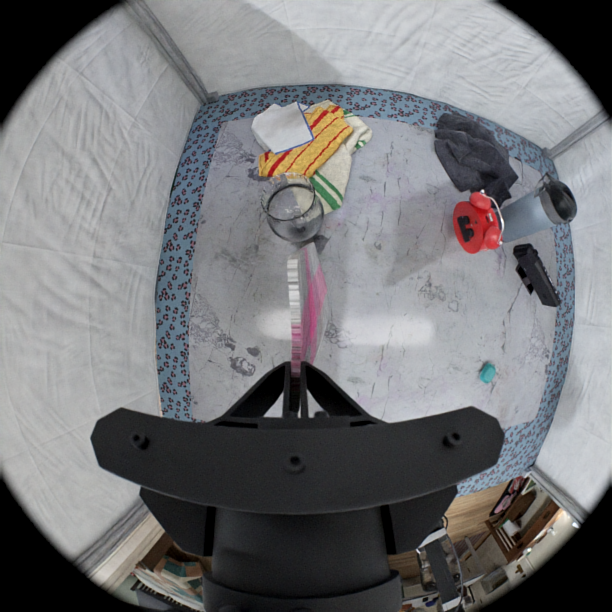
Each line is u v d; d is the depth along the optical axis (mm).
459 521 1192
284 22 255
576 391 350
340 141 447
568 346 425
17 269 142
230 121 518
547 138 355
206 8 163
